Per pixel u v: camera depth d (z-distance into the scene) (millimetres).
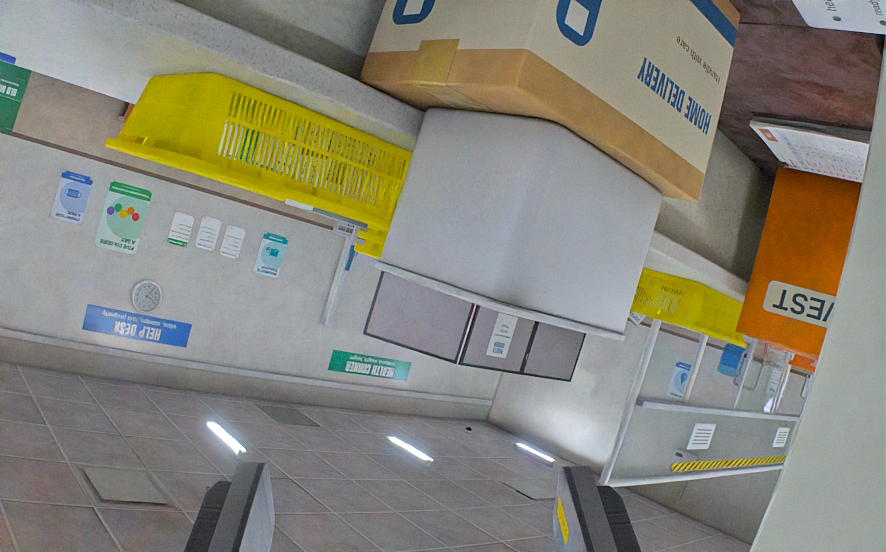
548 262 594
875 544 557
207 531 150
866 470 583
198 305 6746
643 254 704
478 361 6890
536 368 7521
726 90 958
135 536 3624
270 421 6803
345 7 650
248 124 644
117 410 5548
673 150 657
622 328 709
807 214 1187
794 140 1001
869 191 631
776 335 1192
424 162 649
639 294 1384
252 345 7248
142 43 561
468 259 594
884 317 601
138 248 6211
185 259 6553
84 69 833
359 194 740
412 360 8775
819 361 643
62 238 5702
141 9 488
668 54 623
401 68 608
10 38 703
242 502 155
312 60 599
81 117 5576
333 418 7682
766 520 645
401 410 8841
